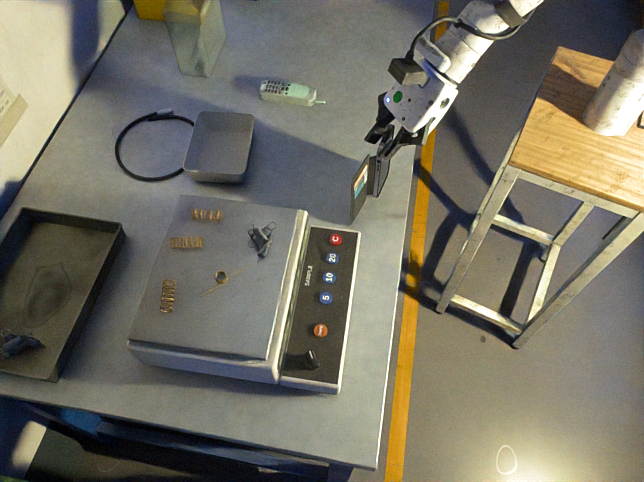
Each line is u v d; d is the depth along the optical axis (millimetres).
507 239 1928
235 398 839
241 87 1219
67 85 1178
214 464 1526
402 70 793
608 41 2505
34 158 1107
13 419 1187
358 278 953
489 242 1921
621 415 1598
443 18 775
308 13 1362
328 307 868
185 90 1214
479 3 789
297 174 1082
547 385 1644
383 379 855
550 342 1718
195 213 892
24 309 922
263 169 1089
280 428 815
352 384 850
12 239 976
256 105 1188
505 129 2216
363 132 1143
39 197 1052
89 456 1541
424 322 1756
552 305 1407
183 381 854
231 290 818
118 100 1196
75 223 1001
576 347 1709
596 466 1523
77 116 1170
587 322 1755
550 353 1699
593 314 1770
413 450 1544
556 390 1636
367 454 795
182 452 1544
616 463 1527
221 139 1129
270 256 850
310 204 1041
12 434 1194
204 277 830
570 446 1551
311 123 1158
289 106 1186
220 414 827
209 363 786
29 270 963
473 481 1501
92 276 956
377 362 870
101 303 929
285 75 1240
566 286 1320
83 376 860
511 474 1511
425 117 853
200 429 815
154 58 1272
